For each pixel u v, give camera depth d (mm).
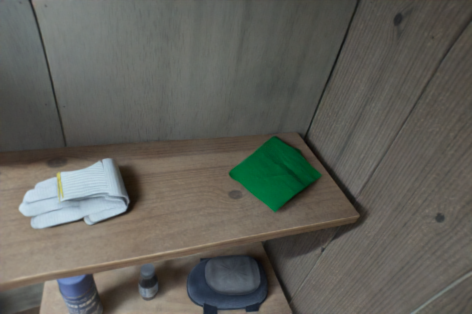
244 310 756
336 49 565
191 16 445
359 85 532
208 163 547
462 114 371
